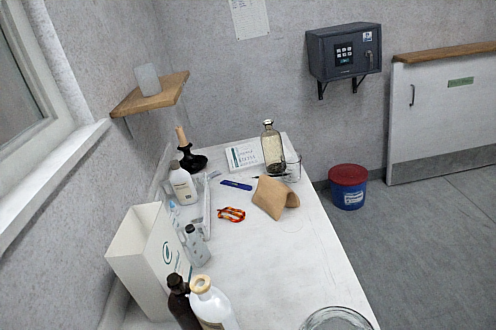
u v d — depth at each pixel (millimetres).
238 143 1327
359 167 2041
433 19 1717
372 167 2256
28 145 547
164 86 983
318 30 1639
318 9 1666
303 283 628
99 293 586
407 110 1862
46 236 476
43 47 632
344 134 2094
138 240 628
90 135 654
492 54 1672
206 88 1862
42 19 602
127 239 584
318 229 763
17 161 509
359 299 565
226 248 768
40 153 578
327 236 735
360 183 1909
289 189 820
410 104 1828
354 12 1683
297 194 911
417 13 1697
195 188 1023
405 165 2081
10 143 524
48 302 438
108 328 557
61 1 658
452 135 1966
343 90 1927
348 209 2047
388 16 1701
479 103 1845
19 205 419
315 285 617
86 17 780
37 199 445
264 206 858
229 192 994
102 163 729
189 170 1180
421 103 1839
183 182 924
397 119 1894
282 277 653
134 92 999
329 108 1985
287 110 1973
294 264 679
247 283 657
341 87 1916
